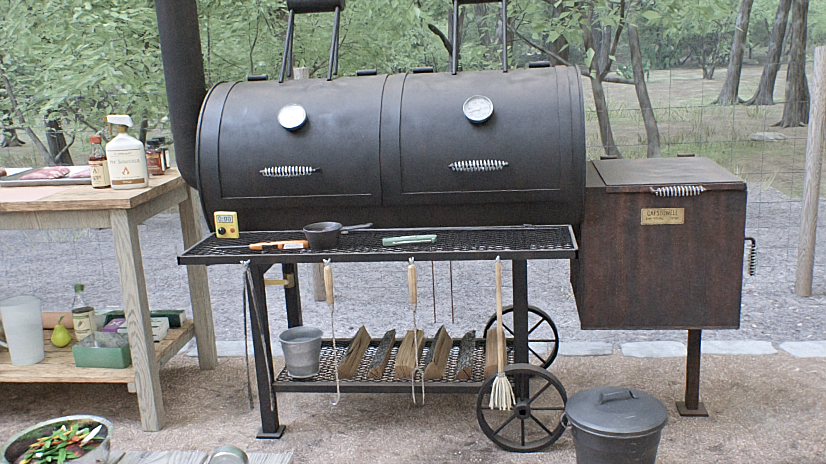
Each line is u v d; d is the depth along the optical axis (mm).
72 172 3353
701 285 2521
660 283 2536
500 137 2444
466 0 2778
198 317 3432
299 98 2601
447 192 2488
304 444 2804
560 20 7710
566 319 3869
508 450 2691
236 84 2735
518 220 2531
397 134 2485
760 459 2554
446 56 17733
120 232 2762
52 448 1016
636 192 2470
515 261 2591
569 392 3093
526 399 2661
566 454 2646
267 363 2313
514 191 2462
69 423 1089
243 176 2557
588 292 2572
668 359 3347
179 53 2720
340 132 2517
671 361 3325
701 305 2538
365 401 3110
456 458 2658
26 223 2813
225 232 2483
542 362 3384
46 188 2997
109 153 2849
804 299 3967
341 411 3037
